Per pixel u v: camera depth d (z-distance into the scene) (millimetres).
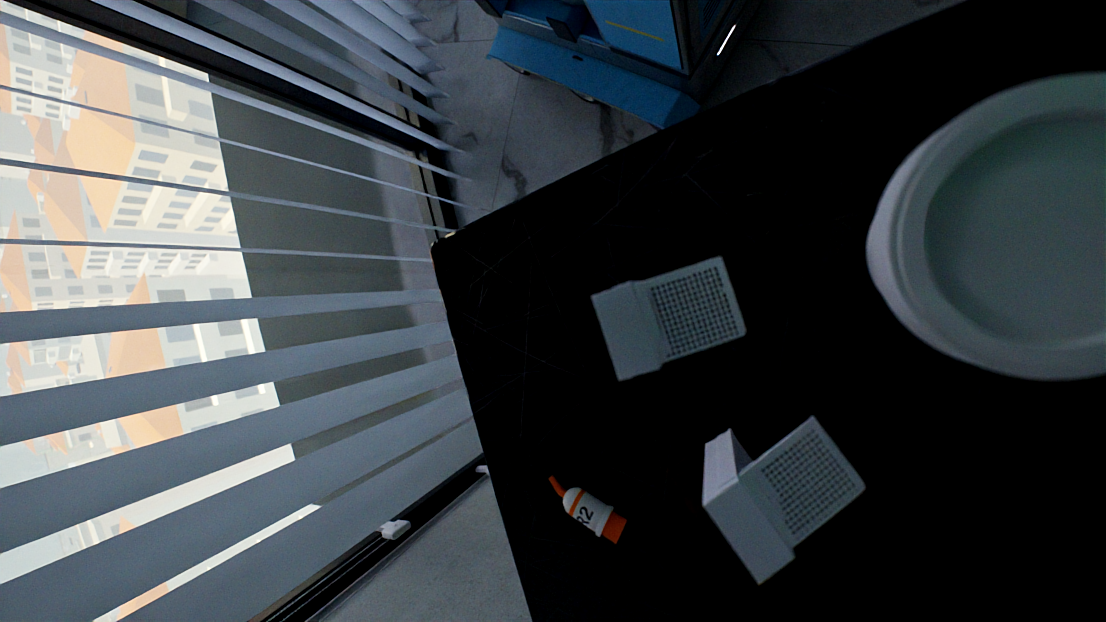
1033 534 84
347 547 580
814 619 115
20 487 341
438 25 1203
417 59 1137
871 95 90
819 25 712
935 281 62
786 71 757
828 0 695
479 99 1163
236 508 498
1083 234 52
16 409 339
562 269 144
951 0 595
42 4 466
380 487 727
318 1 860
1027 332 58
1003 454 86
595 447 148
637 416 137
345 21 946
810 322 106
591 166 132
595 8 568
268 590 478
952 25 79
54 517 325
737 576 127
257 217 2088
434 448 897
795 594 117
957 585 94
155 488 397
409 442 760
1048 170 53
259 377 540
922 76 84
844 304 101
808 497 89
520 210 150
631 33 587
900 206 63
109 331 387
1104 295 51
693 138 114
